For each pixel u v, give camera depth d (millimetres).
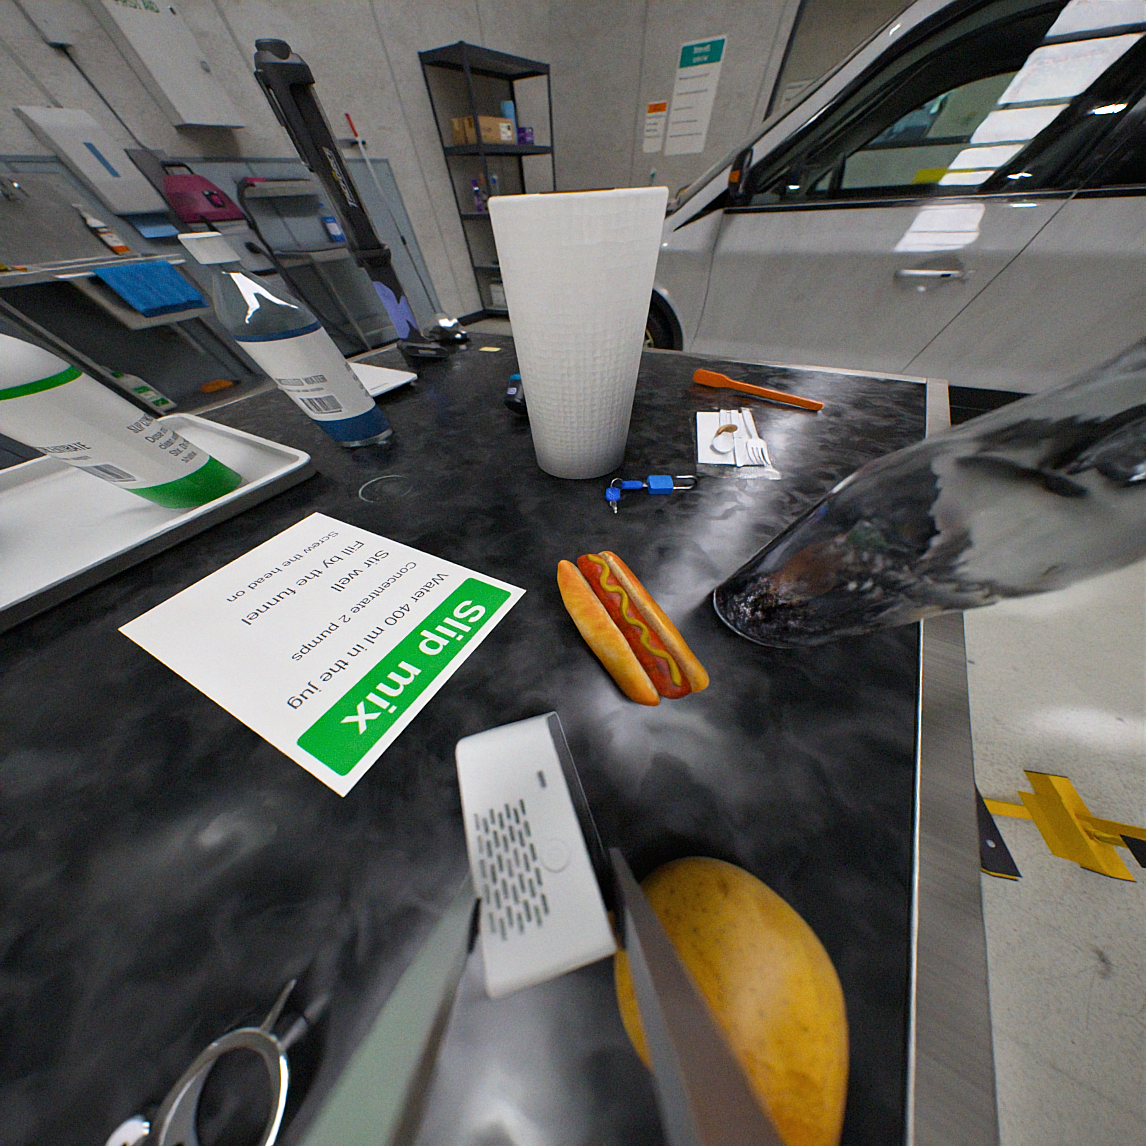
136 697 215
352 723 198
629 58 2678
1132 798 731
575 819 115
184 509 328
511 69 2540
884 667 208
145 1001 132
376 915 145
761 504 316
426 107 2363
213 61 1633
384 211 2481
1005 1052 530
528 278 189
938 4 809
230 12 1602
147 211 1659
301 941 141
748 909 114
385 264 487
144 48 1429
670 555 278
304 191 2093
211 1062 120
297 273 2277
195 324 2030
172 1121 110
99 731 202
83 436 247
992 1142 106
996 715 852
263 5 1661
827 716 191
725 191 1175
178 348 2026
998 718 847
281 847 162
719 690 203
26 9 1260
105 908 150
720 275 1352
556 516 316
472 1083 117
